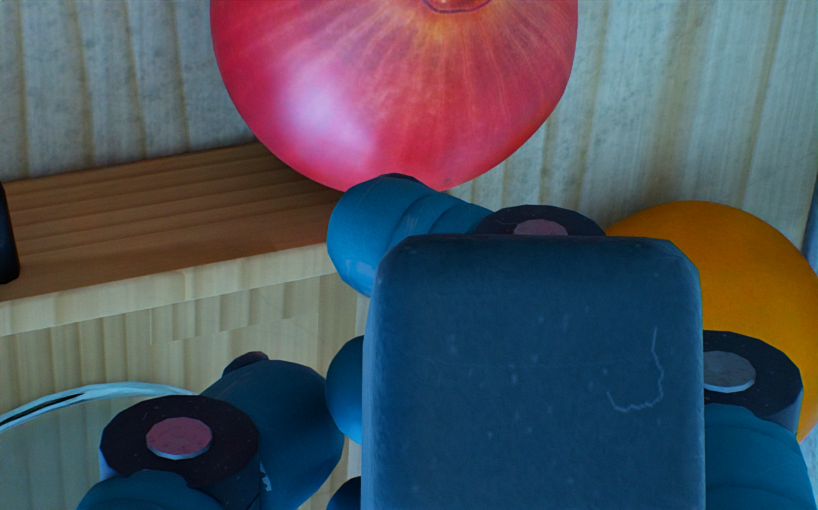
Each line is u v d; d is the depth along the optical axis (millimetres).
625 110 476
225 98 430
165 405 264
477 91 360
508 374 105
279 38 358
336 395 262
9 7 398
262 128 376
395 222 247
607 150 481
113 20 409
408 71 354
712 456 202
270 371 272
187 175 421
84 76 413
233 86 377
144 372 453
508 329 106
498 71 360
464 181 384
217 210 412
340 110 360
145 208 410
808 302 460
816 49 489
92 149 424
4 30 400
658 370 106
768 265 458
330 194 419
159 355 452
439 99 358
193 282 396
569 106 468
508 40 358
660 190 495
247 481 255
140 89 420
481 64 357
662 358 106
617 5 457
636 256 107
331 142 366
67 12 403
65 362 443
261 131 378
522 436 105
